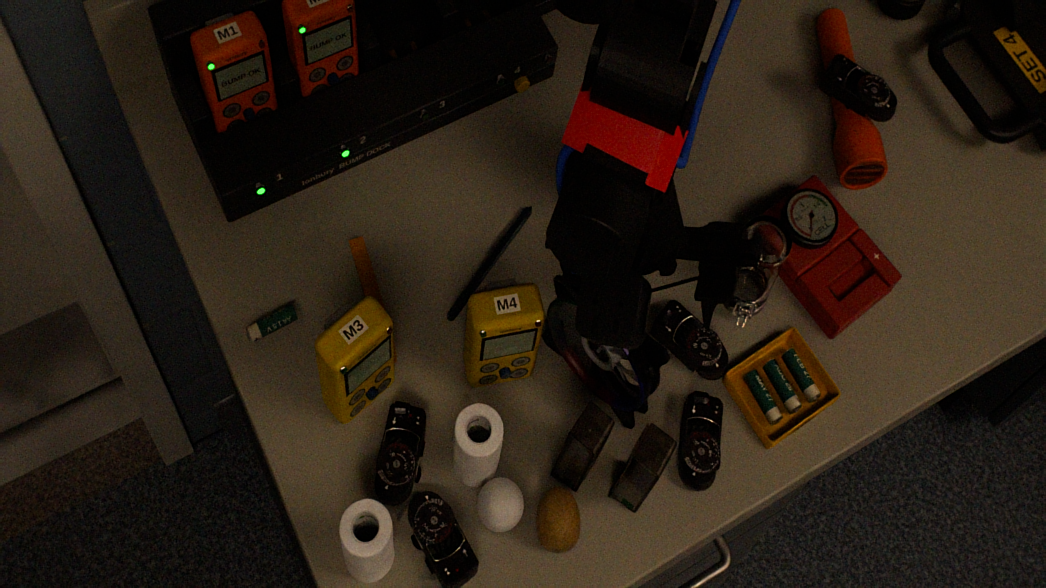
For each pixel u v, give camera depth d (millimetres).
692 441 1044
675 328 1093
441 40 1174
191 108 1079
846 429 1089
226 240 1110
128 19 1106
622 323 786
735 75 1250
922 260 1174
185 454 1918
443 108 1158
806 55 1270
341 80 1146
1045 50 1250
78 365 1864
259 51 1051
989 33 1254
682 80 703
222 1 1071
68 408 1938
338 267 1109
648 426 986
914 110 1252
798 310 1137
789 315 1134
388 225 1134
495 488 990
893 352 1128
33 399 1873
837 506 1997
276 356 1066
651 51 704
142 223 1396
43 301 1688
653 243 826
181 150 1146
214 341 1705
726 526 1048
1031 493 2041
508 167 1175
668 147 739
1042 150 1220
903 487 2023
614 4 1242
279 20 1107
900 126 1242
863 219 1188
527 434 1057
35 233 1563
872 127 1179
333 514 1009
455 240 1134
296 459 1027
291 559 1871
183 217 1116
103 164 1278
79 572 1834
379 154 1161
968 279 1170
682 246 848
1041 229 1203
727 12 801
